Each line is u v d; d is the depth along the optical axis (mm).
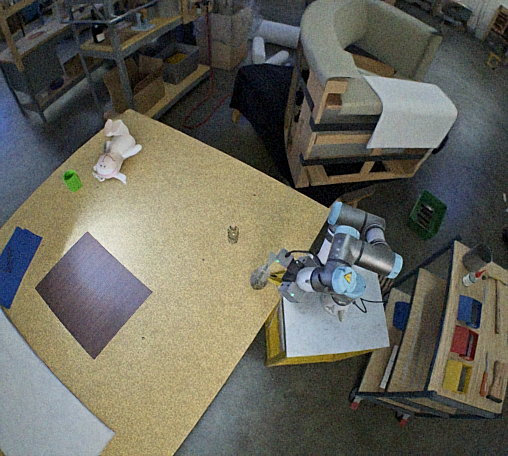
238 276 975
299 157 1544
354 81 1259
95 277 923
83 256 955
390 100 1190
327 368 1682
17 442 588
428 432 1469
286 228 1077
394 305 1699
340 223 846
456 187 2536
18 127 2545
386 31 1924
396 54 1996
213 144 2493
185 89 2617
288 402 1570
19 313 825
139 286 924
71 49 3469
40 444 608
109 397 746
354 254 653
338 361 1706
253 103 2263
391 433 1478
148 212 1066
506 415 1474
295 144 1588
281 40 3411
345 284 612
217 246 1022
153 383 785
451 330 962
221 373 821
